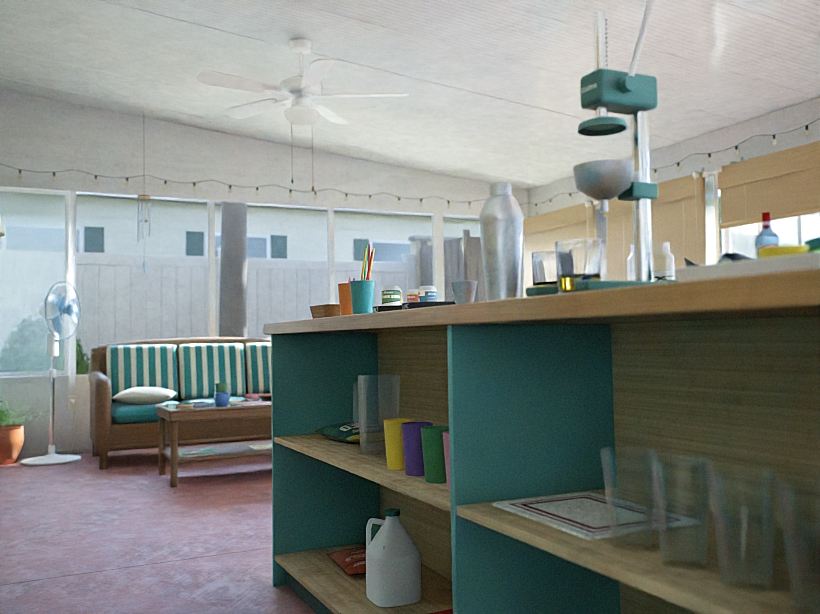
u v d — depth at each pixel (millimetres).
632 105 1383
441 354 2496
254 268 8751
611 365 1755
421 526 2619
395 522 2261
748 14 4152
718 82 5076
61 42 5150
